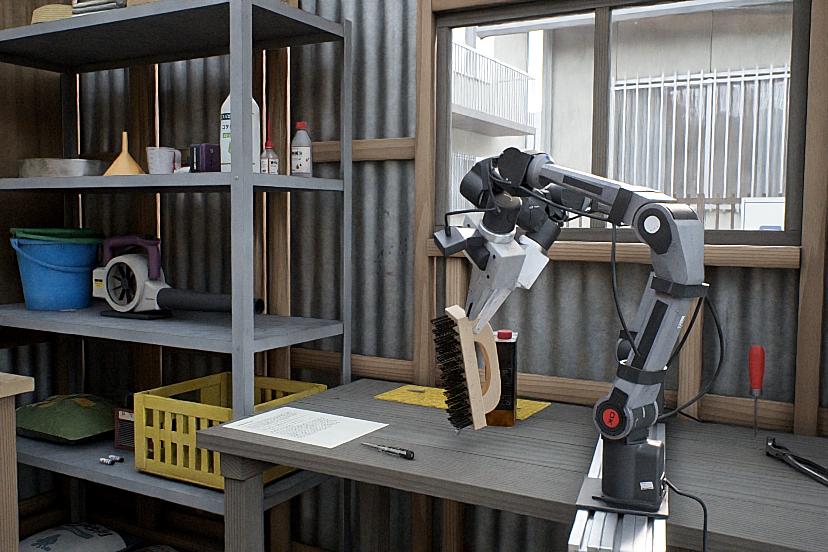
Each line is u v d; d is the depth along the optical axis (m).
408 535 2.263
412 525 2.171
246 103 1.798
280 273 2.353
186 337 1.918
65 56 2.561
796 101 1.667
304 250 2.394
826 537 1.121
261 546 1.678
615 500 1.124
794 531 1.142
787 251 1.656
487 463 1.447
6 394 2.012
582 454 1.508
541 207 1.495
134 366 2.692
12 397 2.069
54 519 2.847
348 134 2.163
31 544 2.472
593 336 1.959
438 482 1.361
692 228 1.067
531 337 2.039
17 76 2.638
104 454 2.264
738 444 1.585
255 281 2.402
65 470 2.178
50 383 2.886
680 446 1.567
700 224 1.088
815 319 1.647
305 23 2.098
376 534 2.109
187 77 2.606
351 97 2.168
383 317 2.262
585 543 1.012
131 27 2.159
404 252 2.218
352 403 1.906
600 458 1.351
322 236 2.353
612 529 1.041
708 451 1.535
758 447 1.565
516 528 2.106
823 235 1.631
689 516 1.196
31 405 2.458
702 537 1.146
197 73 2.576
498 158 1.332
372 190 2.269
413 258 2.207
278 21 2.079
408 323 2.221
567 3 1.901
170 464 2.034
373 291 2.288
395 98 2.214
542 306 2.029
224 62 2.506
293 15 1.938
